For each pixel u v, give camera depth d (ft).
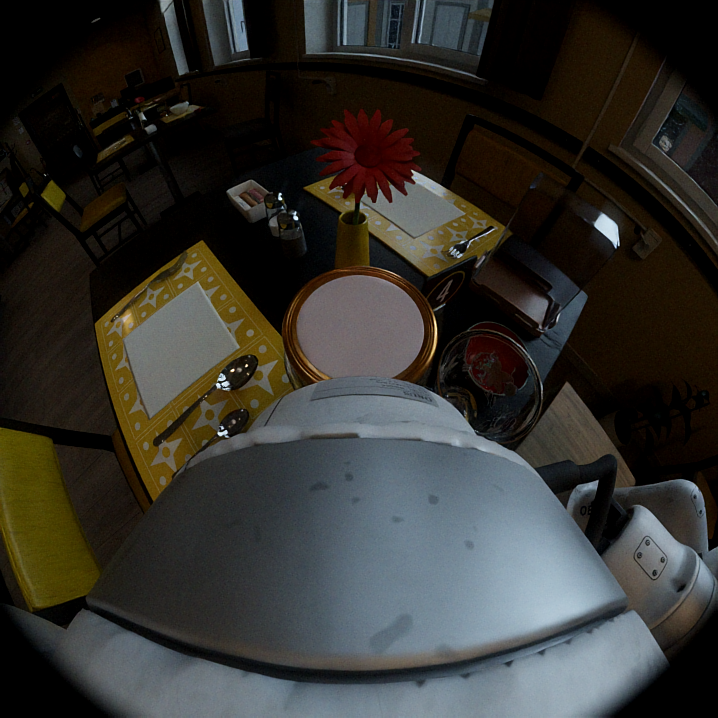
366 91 3.351
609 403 3.529
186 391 0.978
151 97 7.631
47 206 2.283
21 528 0.494
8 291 4.526
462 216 1.533
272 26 2.883
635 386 2.944
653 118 1.038
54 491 0.880
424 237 1.406
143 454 0.849
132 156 8.342
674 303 1.863
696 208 1.253
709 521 1.214
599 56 0.833
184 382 0.990
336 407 0.189
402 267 1.314
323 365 0.424
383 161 0.525
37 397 3.121
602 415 3.496
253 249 1.348
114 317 1.119
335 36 3.067
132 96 6.755
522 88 1.667
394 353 0.437
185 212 1.543
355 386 0.221
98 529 2.387
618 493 0.774
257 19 2.579
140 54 6.176
